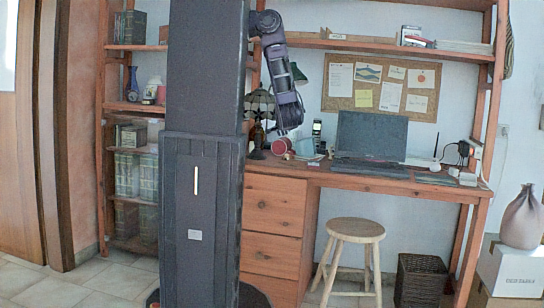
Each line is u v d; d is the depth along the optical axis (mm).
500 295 1569
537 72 1909
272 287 1875
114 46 2118
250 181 1807
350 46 1835
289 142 2027
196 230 1317
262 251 1854
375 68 2112
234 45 1206
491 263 1649
